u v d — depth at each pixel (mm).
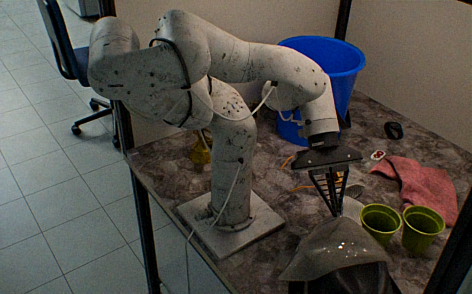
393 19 1440
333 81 1218
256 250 1031
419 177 1209
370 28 1527
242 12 1324
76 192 2332
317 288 866
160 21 748
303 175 1257
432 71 1387
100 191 2344
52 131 2770
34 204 2249
